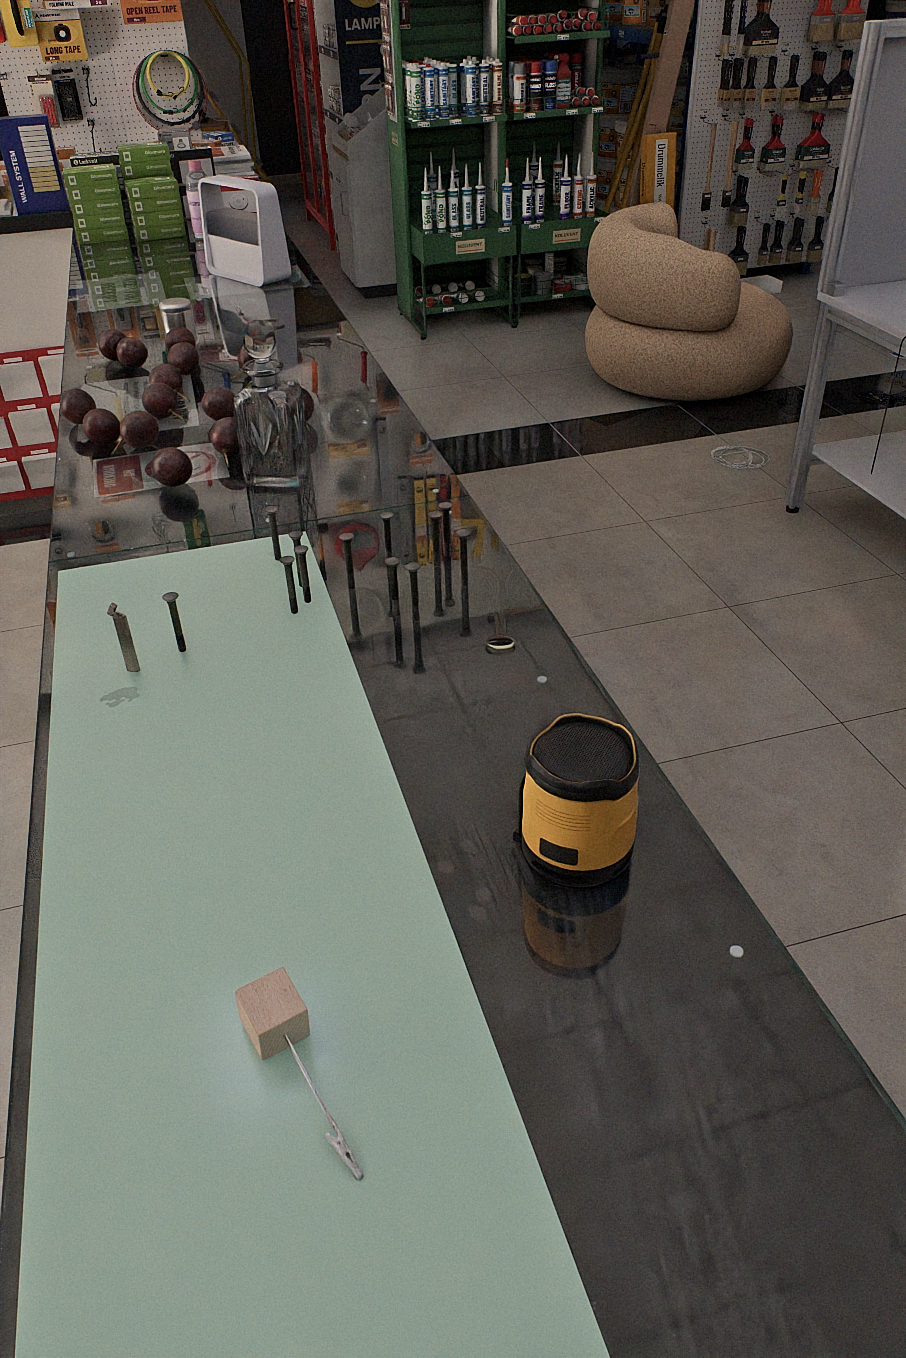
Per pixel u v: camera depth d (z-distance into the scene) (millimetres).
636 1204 668
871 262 3182
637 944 840
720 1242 647
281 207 8124
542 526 3589
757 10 5029
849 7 5096
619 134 6273
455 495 1528
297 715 1084
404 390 4723
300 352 2090
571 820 827
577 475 3915
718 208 5600
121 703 1113
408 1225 650
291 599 1235
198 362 1964
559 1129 712
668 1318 613
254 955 828
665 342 4241
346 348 2100
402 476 1589
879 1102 720
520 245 5146
